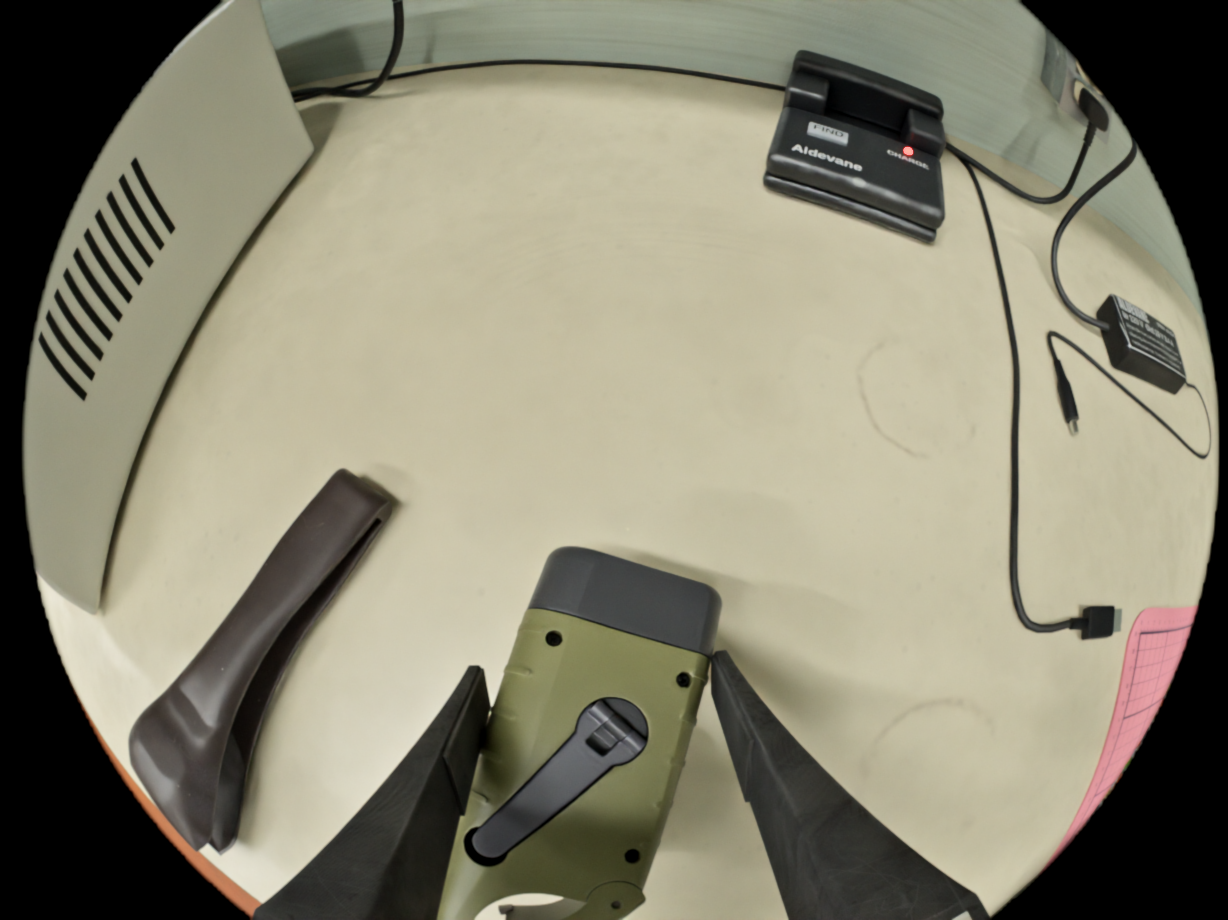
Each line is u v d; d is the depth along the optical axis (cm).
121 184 16.4
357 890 6.0
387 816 8.3
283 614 18.8
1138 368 23.7
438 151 33.1
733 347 25.9
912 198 26.1
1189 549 19.6
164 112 17.1
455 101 35.7
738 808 18.0
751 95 34.7
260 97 25.3
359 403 25.5
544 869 11.6
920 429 23.9
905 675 19.7
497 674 20.5
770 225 29.0
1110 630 17.9
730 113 33.6
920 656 19.9
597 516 22.9
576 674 14.3
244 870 15.5
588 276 27.8
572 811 12.5
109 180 14.9
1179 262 26.6
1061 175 31.2
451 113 35.0
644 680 14.4
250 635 17.9
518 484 23.6
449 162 32.4
